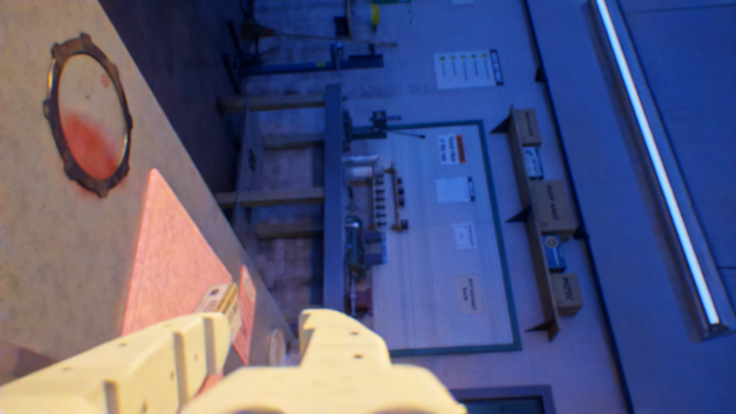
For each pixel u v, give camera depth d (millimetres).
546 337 3632
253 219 3982
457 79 4779
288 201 3628
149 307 629
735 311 3620
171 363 93
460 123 4502
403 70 4870
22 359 297
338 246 3368
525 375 3521
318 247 4055
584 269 3852
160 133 699
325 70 4631
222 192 4016
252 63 4620
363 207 4202
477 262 3897
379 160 4378
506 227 4048
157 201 667
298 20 5262
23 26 444
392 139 4472
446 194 4184
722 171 4177
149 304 629
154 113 684
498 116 4557
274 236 4045
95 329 522
